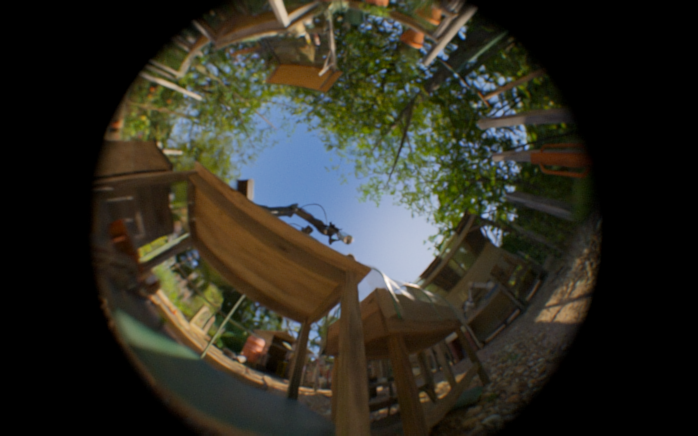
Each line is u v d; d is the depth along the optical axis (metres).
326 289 0.490
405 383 0.109
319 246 0.415
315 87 0.817
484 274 1.693
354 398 0.061
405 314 0.369
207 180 0.311
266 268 0.461
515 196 0.446
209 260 0.417
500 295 0.954
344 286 0.372
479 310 1.124
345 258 0.431
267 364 2.598
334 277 0.378
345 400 0.058
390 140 3.351
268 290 0.517
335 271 0.409
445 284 2.641
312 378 1.434
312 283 0.479
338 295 0.410
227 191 0.339
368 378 0.732
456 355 0.867
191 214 0.333
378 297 0.416
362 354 0.159
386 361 1.048
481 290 1.564
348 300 0.301
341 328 0.234
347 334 0.200
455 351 0.965
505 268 1.110
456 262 2.313
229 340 1.666
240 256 0.447
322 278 0.467
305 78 0.722
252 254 0.442
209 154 2.008
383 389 0.911
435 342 0.463
